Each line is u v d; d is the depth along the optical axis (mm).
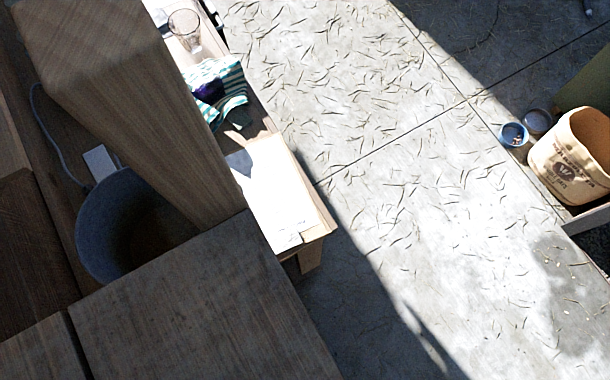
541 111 2165
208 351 265
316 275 1914
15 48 1264
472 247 1961
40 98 1209
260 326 270
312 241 1077
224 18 2383
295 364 263
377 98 2219
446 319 1854
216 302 275
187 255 285
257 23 2373
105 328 269
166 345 266
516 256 1948
